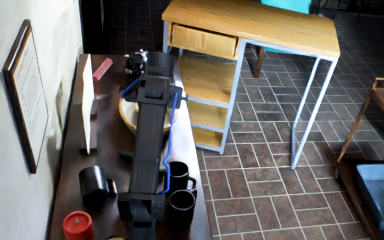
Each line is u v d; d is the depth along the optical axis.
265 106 3.322
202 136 2.767
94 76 1.661
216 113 2.696
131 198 0.702
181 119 1.598
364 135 3.263
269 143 2.947
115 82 1.711
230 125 3.028
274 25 2.263
